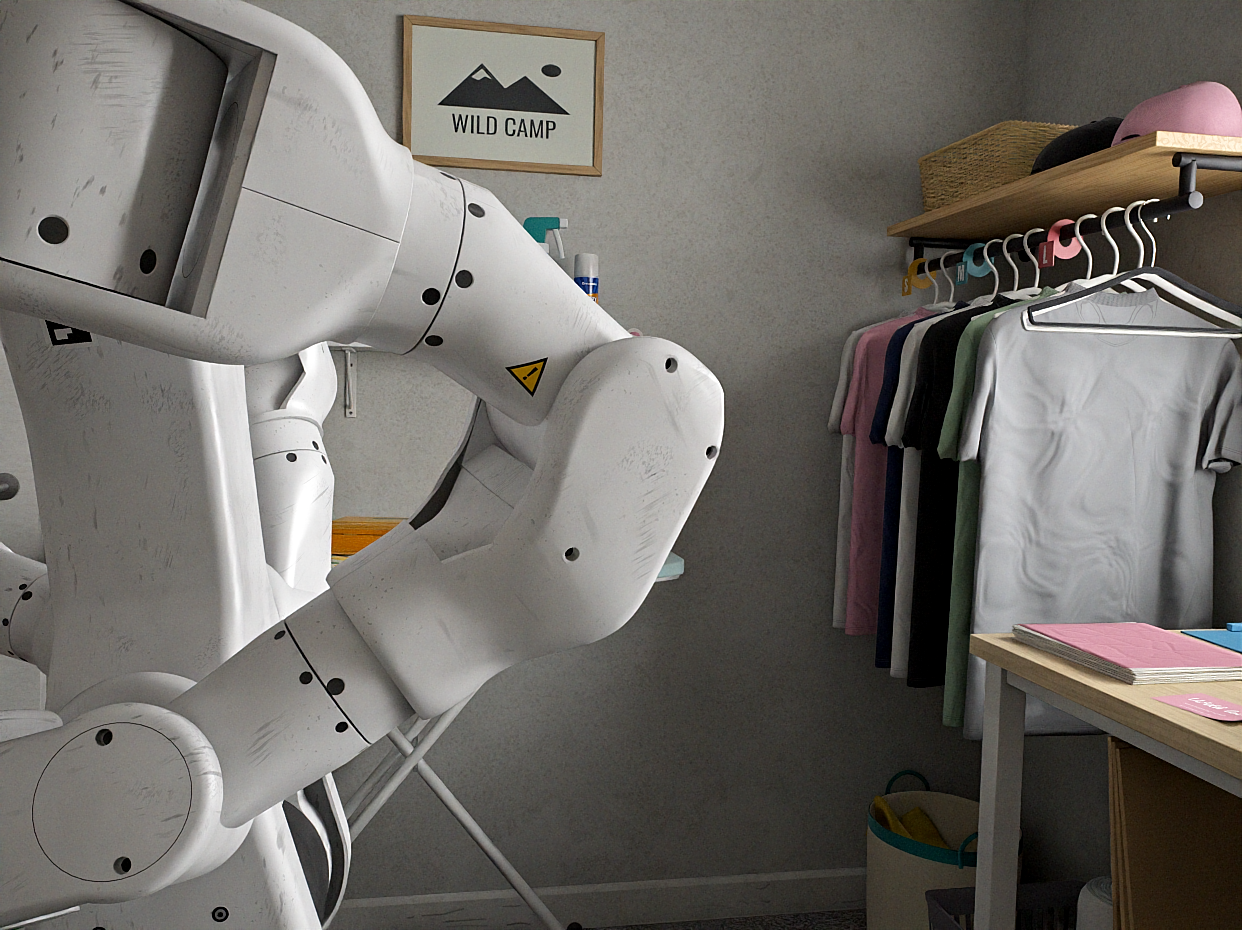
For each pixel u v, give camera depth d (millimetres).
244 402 706
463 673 517
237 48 418
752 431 2424
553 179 2301
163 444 606
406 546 520
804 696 2493
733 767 2472
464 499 547
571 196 2311
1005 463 1700
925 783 2509
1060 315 1702
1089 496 1731
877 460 2242
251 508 689
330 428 2250
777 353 2423
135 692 564
